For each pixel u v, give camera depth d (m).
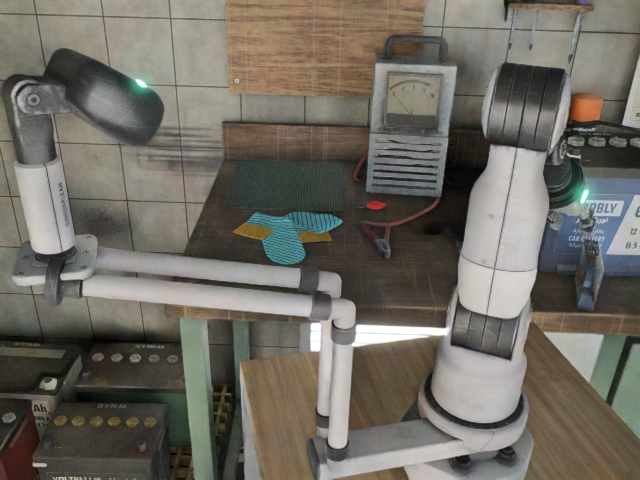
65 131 1.537
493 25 1.390
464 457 0.679
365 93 1.457
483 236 0.557
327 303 0.526
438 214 1.301
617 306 1.023
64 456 1.385
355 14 1.374
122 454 1.394
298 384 0.859
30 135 0.449
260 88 1.458
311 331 1.983
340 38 1.399
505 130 0.498
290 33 1.397
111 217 1.646
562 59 1.420
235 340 1.751
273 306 0.519
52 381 1.614
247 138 1.511
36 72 1.469
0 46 1.443
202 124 1.518
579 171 0.782
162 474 1.504
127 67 1.458
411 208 1.323
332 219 1.241
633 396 1.115
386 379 0.872
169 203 1.622
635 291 1.064
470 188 1.421
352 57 1.418
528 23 1.385
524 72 0.490
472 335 0.627
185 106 1.498
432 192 1.353
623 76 1.434
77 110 0.453
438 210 1.318
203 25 1.408
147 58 1.447
